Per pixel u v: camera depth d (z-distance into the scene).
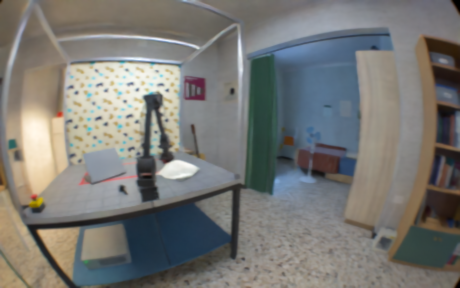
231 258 1.100
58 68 1.836
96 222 0.458
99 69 1.033
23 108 0.740
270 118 2.128
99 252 0.614
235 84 2.461
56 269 0.246
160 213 1.386
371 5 0.594
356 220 1.233
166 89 1.532
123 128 1.311
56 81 1.892
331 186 2.416
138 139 1.427
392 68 0.768
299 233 1.356
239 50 0.831
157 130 1.545
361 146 1.218
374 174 1.098
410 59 0.502
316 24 1.221
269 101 2.076
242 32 0.807
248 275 0.909
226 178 0.948
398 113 0.825
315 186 2.496
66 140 0.908
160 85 1.482
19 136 0.717
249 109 2.343
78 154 1.025
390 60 0.758
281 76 4.235
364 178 1.195
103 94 1.120
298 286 0.727
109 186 0.709
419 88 0.508
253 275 0.905
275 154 2.075
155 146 1.554
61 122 2.001
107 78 1.111
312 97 3.653
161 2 1.275
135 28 1.683
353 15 0.830
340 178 2.495
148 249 0.881
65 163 2.151
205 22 1.916
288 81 4.159
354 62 2.481
